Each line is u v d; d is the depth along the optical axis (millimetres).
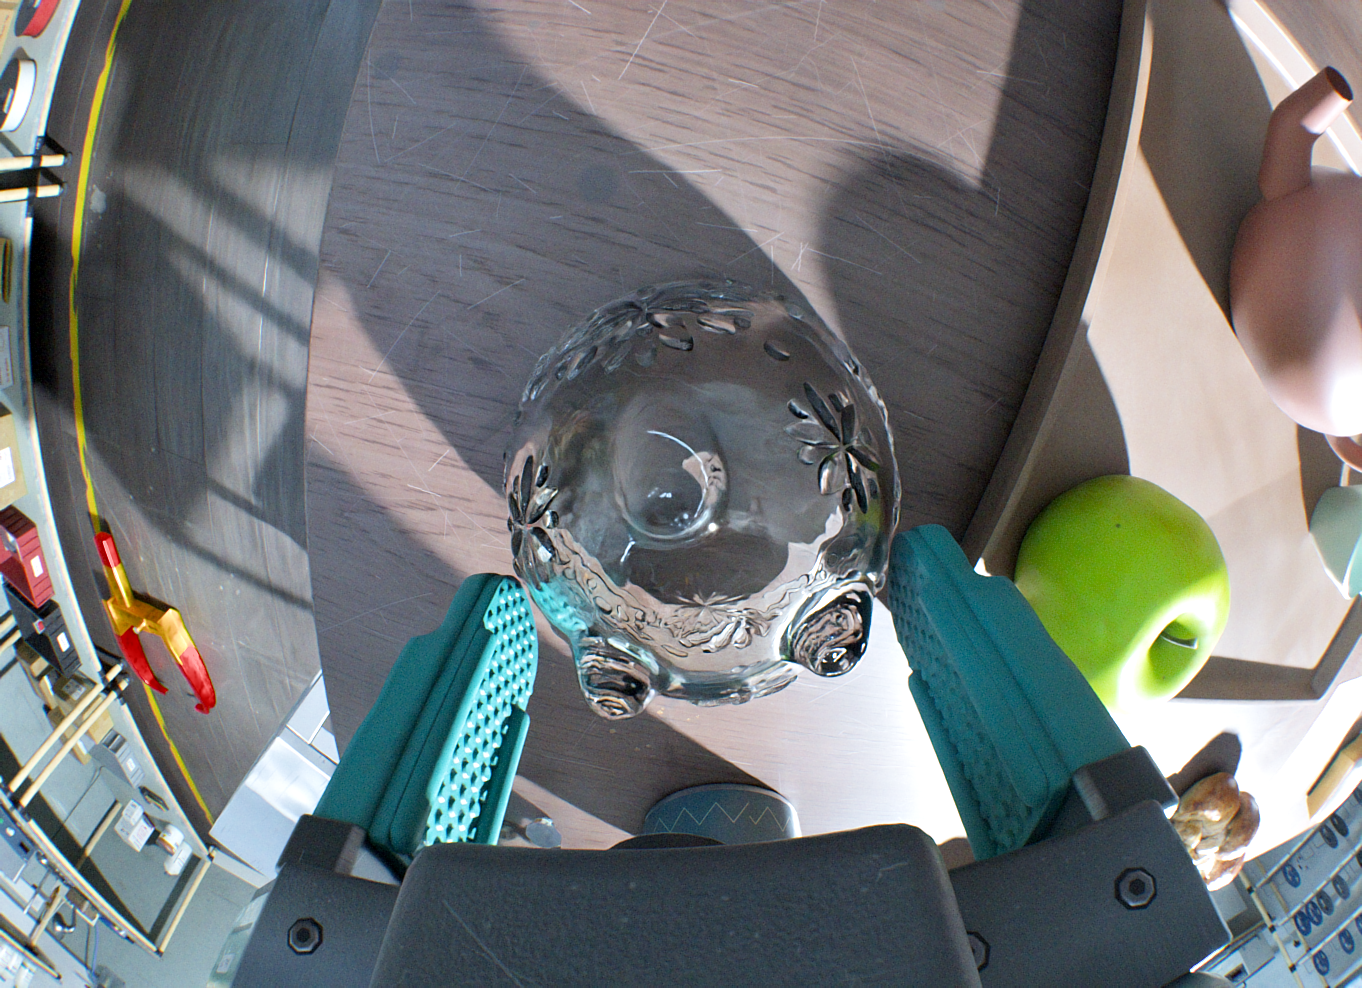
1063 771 54
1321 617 210
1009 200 140
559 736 219
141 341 845
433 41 122
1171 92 115
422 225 144
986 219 143
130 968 895
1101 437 164
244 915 328
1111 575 128
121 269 776
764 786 232
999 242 145
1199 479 170
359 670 208
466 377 162
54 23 352
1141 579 120
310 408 165
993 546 159
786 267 150
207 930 1352
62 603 961
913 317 155
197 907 1422
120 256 764
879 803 240
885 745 223
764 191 142
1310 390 104
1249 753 268
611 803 237
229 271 808
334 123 721
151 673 1220
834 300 154
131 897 1215
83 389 876
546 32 123
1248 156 119
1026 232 144
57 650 935
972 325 156
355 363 159
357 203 140
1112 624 124
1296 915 971
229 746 1349
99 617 1172
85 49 515
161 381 883
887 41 123
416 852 62
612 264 150
